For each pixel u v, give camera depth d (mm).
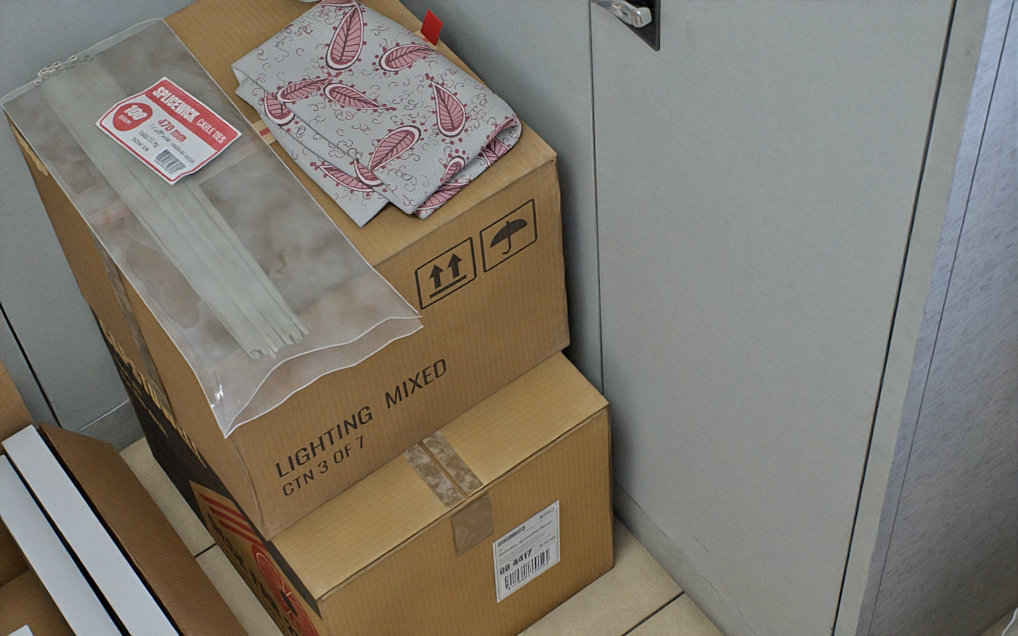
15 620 2426
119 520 2209
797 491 1894
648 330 2006
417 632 2175
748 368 1833
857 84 1385
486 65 1996
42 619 2424
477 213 1845
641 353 2060
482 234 1873
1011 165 1394
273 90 1894
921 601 2046
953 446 1755
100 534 2157
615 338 2104
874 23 1322
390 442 2035
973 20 1222
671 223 1805
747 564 2132
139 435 2583
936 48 1274
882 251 1486
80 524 2167
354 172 1832
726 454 2005
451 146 1830
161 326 1823
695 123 1646
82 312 2333
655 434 2161
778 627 2156
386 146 1839
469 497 2032
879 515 1758
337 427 1947
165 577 2173
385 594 2055
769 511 1988
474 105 1849
